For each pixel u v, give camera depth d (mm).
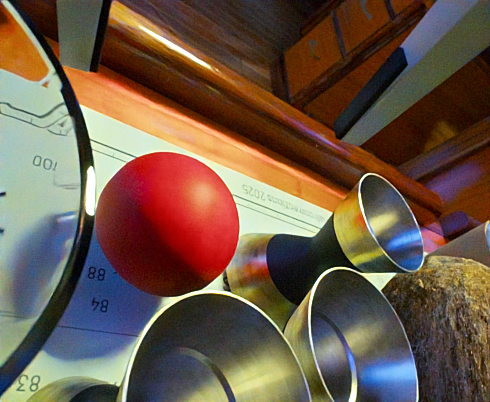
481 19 109
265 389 136
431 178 582
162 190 172
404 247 228
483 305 218
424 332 221
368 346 183
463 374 205
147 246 169
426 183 585
